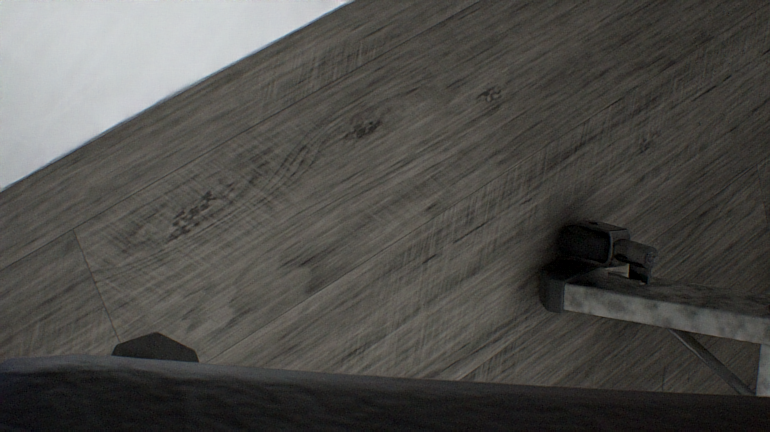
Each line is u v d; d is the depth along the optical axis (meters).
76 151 1.377
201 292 1.486
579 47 1.731
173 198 1.448
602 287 1.673
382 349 1.636
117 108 0.378
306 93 1.518
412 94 1.598
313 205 1.548
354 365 1.617
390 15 1.562
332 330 1.591
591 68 1.748
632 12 1.773
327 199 1.557
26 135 0.364
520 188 1.715
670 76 1.832
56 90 0.367
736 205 1.952
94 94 0.373
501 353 1.744
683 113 1.858
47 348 1.394
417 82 1.599
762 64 1.936
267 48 1.481
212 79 1.450
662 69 1.821
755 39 1.919
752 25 1.910
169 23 0.382
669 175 1.862
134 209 1.424
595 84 1.757
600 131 1.775
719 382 1.999
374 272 1.611
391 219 1.612
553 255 1.765
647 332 1.890
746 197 1.962
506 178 1.699
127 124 1.403
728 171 1.930
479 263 1.698
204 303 1.490
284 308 1.549
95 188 1.395
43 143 0.367
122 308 1.435
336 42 1.528
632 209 1.832
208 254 1.483
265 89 1.488
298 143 1.523
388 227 1.611
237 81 1.467
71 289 1.399
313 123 1.530
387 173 1.597
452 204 1.658
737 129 1.927
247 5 0.395
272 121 1.500
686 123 1.865
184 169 1.449
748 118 1.937
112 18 0.372
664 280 1.709
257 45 0.399
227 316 1.509
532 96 1.701
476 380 1.728
